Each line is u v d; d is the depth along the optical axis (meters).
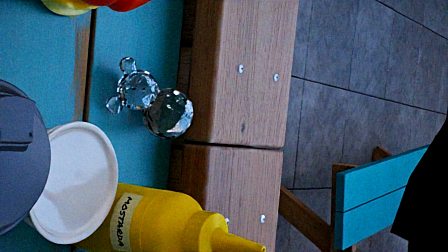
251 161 0.703
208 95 0.639
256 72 0.695
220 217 0.498
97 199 0.498
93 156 0.489
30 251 0.532
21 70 0.509
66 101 0.549
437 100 4.573
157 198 0.509
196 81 0.648
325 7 3.084
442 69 4.598
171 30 0.653
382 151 3.685
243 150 0.689
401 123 4.056
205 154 0.639
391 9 3.745
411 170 2.841
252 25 0.680
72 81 0.552
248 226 0.709
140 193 0.522
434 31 4.381
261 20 0.693
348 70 3.362
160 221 0.492
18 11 0.503
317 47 3.058
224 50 0.642
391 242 4.092
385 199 2.623
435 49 4.427
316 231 2.613
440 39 4.488
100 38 0.574
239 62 0.666
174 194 0.511
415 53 4.128
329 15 3.125
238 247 0.476
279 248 2.931
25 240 0.527
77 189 0.480
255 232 0.723
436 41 4.427
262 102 0.710
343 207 2.308
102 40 0.577
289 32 0.744
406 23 3.950
